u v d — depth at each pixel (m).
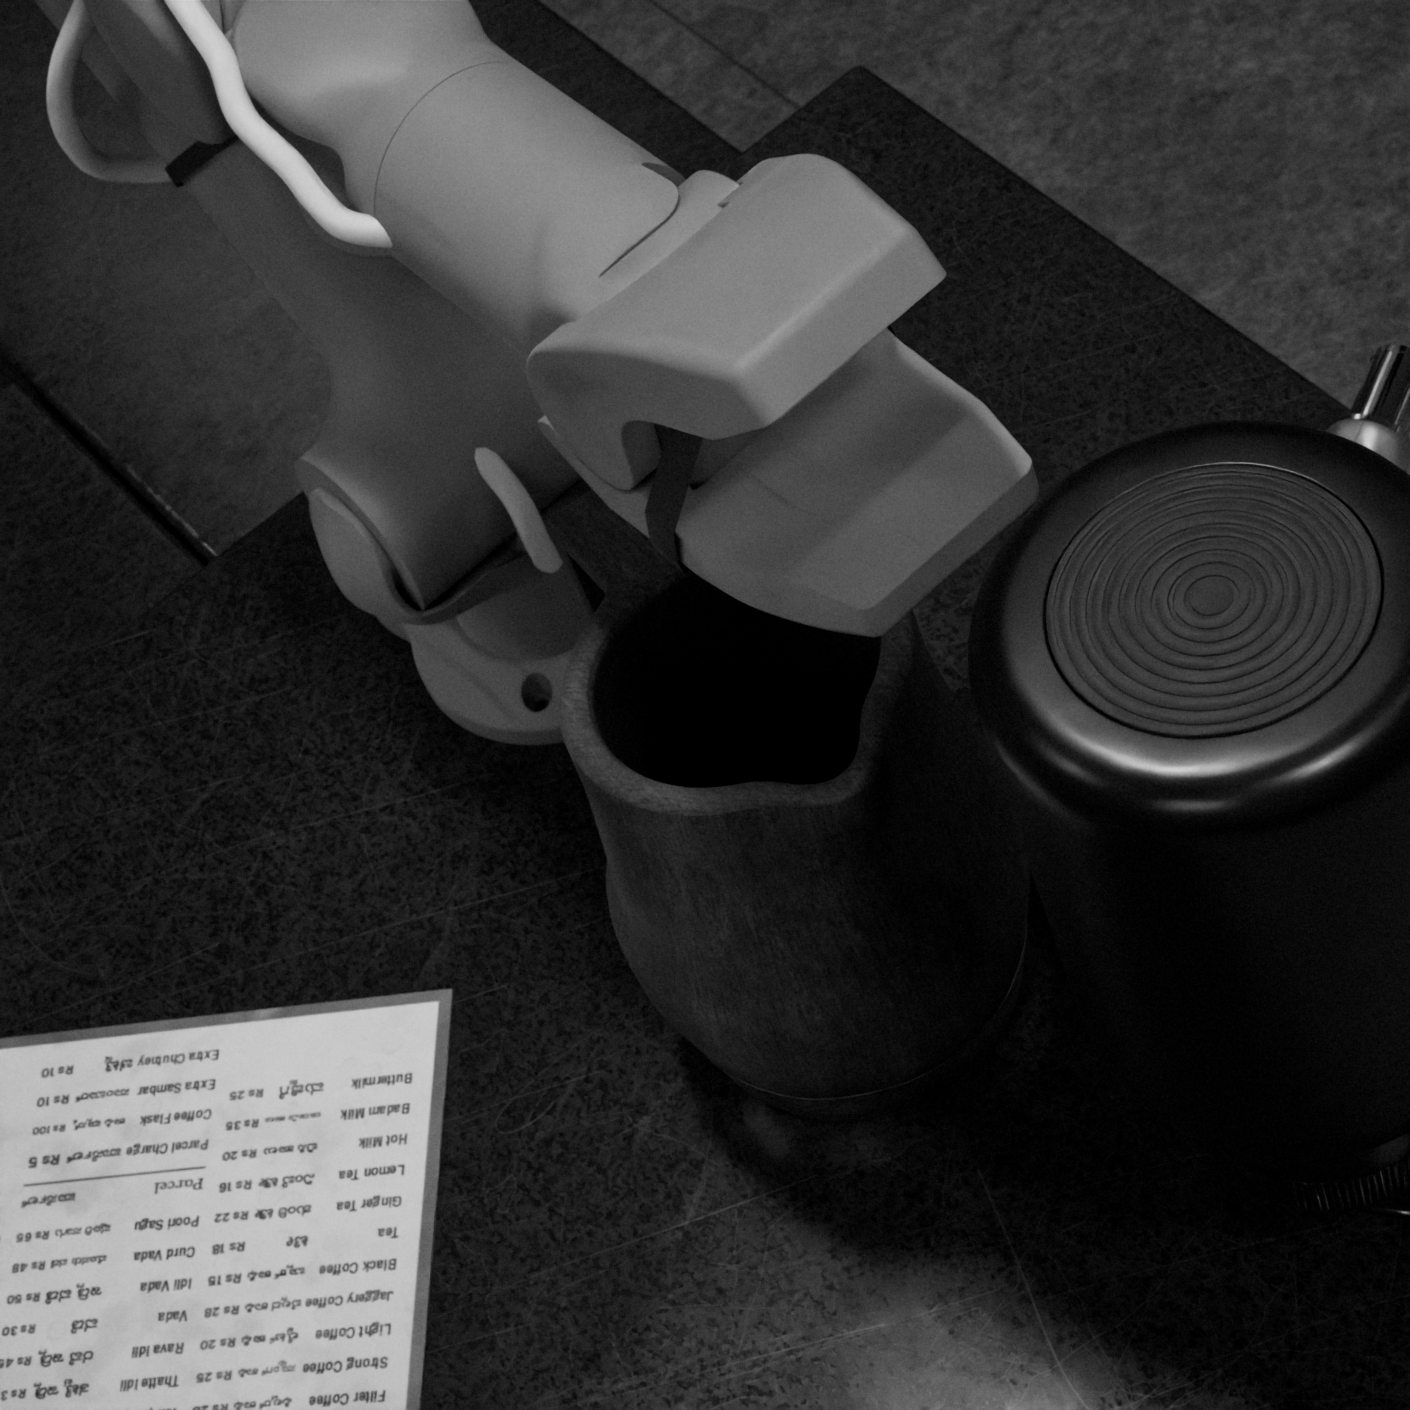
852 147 1.422
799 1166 1.167
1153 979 0.930
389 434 1.204
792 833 1.039
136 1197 1.221
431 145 1.006
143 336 1.878
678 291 0.916
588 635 1.088
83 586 1.788
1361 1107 0.968
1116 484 0.921
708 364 0.889
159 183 1.942
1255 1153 0.994
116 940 1.286
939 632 1.276
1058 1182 1.142
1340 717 0.864
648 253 0.959
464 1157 1.200
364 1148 1.210
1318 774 0.860
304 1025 1.244
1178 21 2.465
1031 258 1.367
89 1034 1.264
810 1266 1.146
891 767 1.040
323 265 1.205
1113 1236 1.127
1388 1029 0.943
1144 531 0.909
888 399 0.978
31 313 1.908
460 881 1.265
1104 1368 1.102
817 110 1.439
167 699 1.344
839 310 0.890
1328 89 2.397
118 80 1.200
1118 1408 1.094
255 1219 1.204
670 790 1.041
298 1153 1.215
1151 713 0.877
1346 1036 0.940
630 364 0.911
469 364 1.209
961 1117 1.163
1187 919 0.898
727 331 0.894
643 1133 1.188
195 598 1.370
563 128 0.998
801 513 0.960
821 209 0.914
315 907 1.273
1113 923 0.917
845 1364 1.124
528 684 1.287
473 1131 1.205
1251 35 2.442
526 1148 1.196
